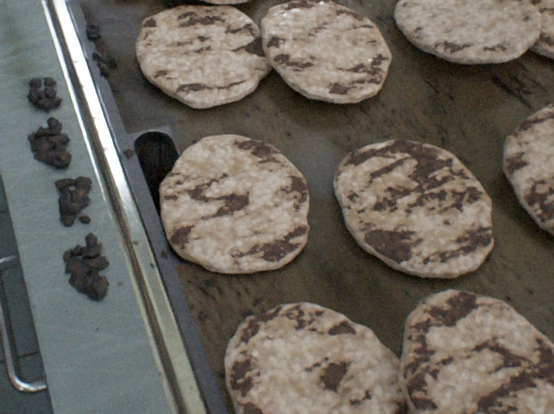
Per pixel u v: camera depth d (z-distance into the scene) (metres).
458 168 0.664
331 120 0.712
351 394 0.540
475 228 0.627
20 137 0.660
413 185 0.651
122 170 0.659
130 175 0.670
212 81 0.721
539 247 0.632
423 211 0.636
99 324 0.555
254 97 0.728
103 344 0.546
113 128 0.702
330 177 0.672
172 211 0.631
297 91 0.733
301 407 0.534
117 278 0.578
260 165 0.661
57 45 0.729
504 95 0.734
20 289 1.625
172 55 0.742
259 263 0.605
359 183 0.652
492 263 0.622
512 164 0.655
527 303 0.601
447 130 0.707
